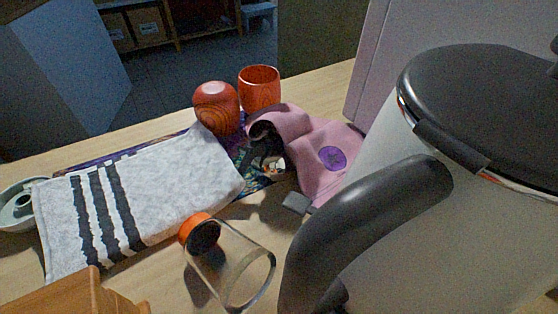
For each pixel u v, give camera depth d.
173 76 2.304
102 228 0.293
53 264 0.269
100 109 1.734
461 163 0.094
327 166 0.362
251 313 0.248
